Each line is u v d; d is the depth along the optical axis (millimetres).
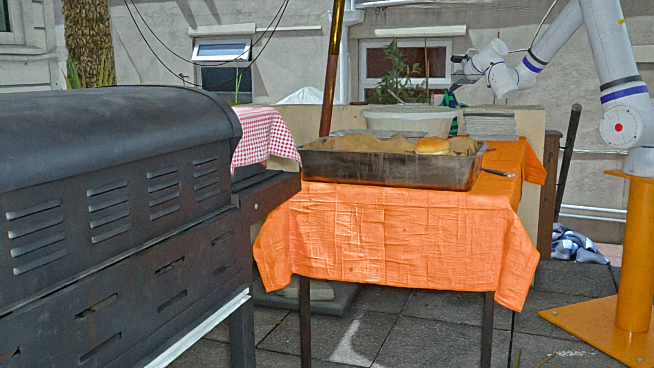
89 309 792
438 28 6326
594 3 1976
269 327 2307
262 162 1327
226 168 1062
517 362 1996
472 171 1415
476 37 6219
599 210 6055
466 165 1404
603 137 1986
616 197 6028
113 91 910
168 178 892
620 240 6096
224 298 1041
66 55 2367
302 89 6503
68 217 699
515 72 2430
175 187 911
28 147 625
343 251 1555
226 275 1051
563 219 6271
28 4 2192
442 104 2649
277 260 1578
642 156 2054
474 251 1421
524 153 2182
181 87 1055
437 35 6327
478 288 1447
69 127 696
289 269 1606
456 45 6314
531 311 2429
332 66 2367
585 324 2269
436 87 6563
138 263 807
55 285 679
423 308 2474
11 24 2151
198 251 955
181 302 916
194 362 2034
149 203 850
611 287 2675
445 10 6279
